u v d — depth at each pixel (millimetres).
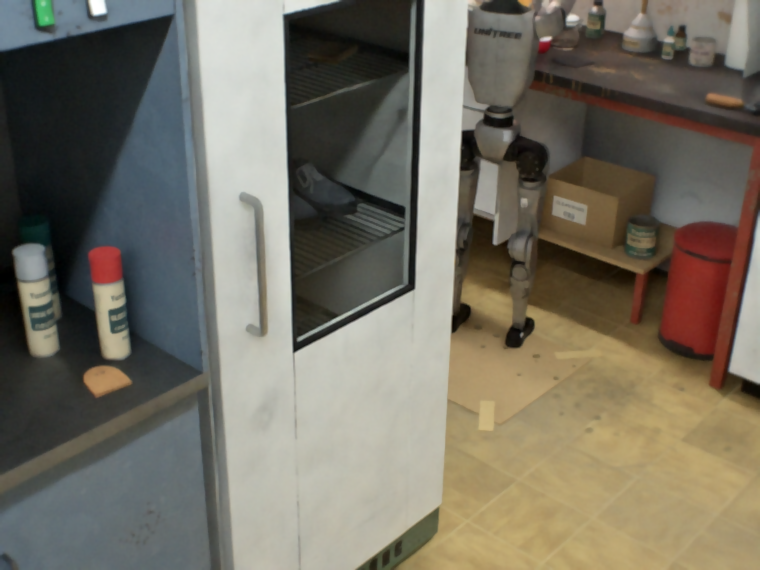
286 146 1871
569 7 3203
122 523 1816
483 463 3071
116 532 1812
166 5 1510
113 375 1790
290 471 2191
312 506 2292
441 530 2814
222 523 2124
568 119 3974
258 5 1717
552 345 3651
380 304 2235
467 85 3691
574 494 2953
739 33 3424
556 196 3893
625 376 3492
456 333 3713
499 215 3830
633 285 4059
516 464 3069
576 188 3824
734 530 2831
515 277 3542
